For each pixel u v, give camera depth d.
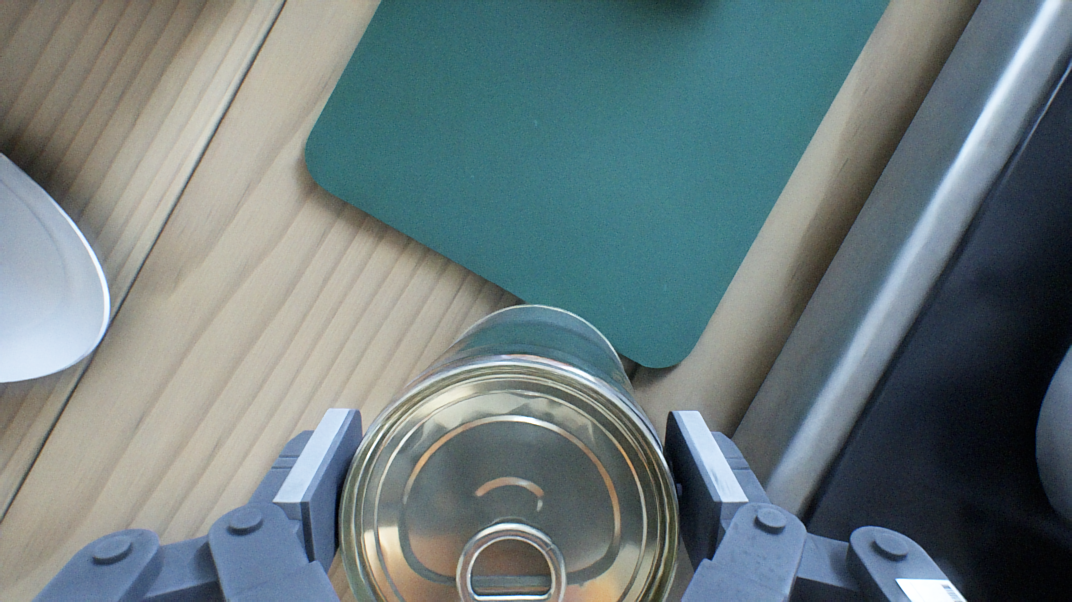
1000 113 0.177
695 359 0.239
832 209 0.237
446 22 0.232
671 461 0.147
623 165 0.233
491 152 0.233
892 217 0.196
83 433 0.239
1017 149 0.175
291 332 0.238
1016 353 0.174
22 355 0.227
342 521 0.127
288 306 0.238
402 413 0.129
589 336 0.195
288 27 0.236
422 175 0.233
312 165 0.233
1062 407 0.154
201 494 0.240
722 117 0.233
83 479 0.240
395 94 0.233
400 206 0.234
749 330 0.238
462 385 0.128
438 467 0.130
